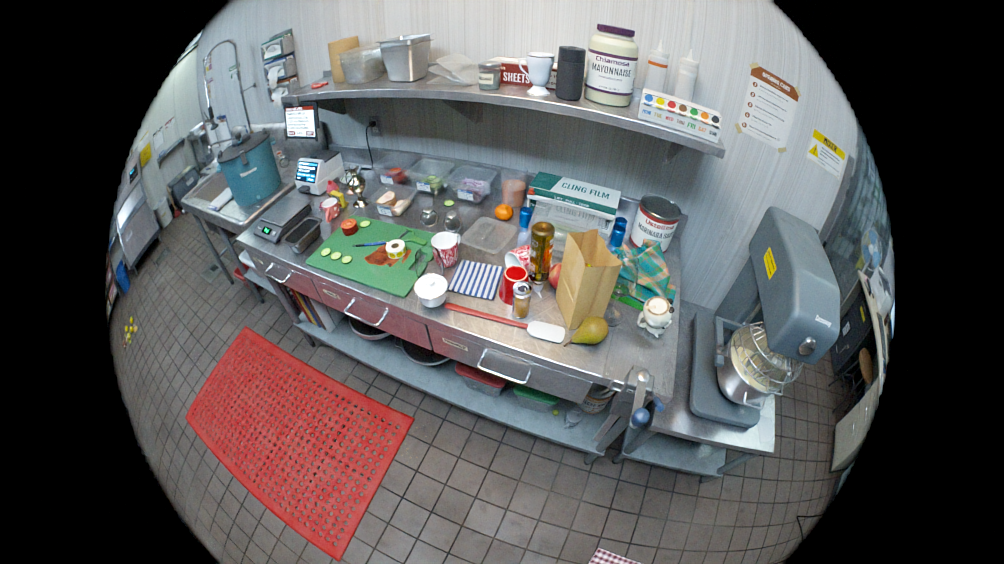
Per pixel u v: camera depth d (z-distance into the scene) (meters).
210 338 1.925
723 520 1.213
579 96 0.885
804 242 0.754
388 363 1.627
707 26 0.703
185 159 3.213
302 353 1.916
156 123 2.178
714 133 0.753
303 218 1.343
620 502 1.376
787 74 0.646
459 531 1.298
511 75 0.977
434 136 1.444
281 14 1.102
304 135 1.270
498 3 0.922
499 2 0.918
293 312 1.703
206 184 1.766
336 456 1.492
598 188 1.258
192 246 2.682
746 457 1.059
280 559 1.025
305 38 1.215
